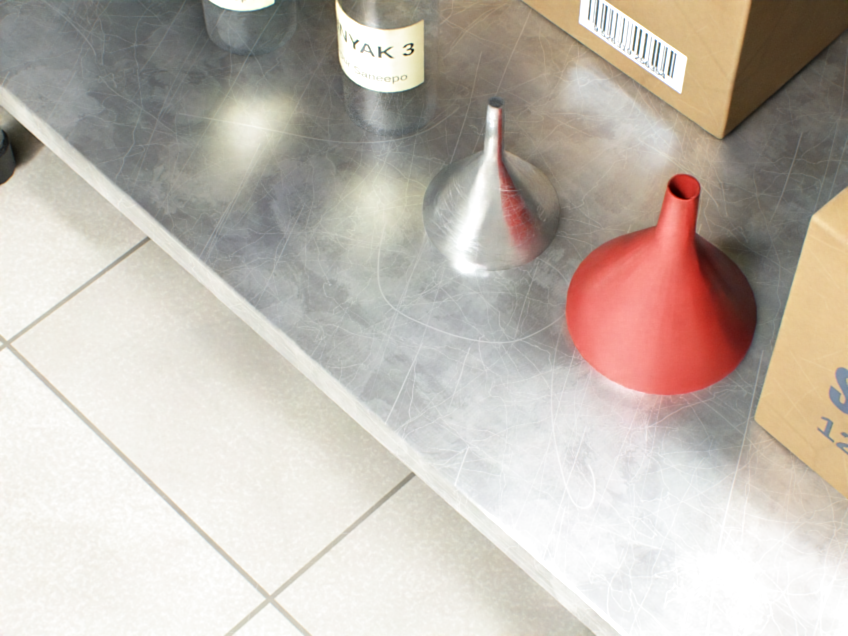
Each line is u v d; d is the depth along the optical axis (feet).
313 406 4.594
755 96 4.126
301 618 4.283
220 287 3.956
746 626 3.498
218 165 4.091
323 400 4.603
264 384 4.628
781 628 3.497
